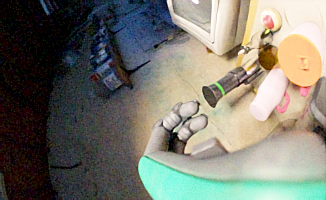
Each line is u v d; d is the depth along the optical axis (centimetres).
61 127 107.2
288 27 17.0
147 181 6.0
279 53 13.5
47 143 108.1
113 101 94.2
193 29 63.7
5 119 48.0
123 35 138.7
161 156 7.1
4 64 51.5
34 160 73.5
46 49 168.5
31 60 116.5
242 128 56.6
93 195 63.4
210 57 82.9
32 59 119.4
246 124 56.6
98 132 86.2
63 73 160.3
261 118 28.7
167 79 86.3
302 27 7.6
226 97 67.2
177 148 13.6
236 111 61.7
